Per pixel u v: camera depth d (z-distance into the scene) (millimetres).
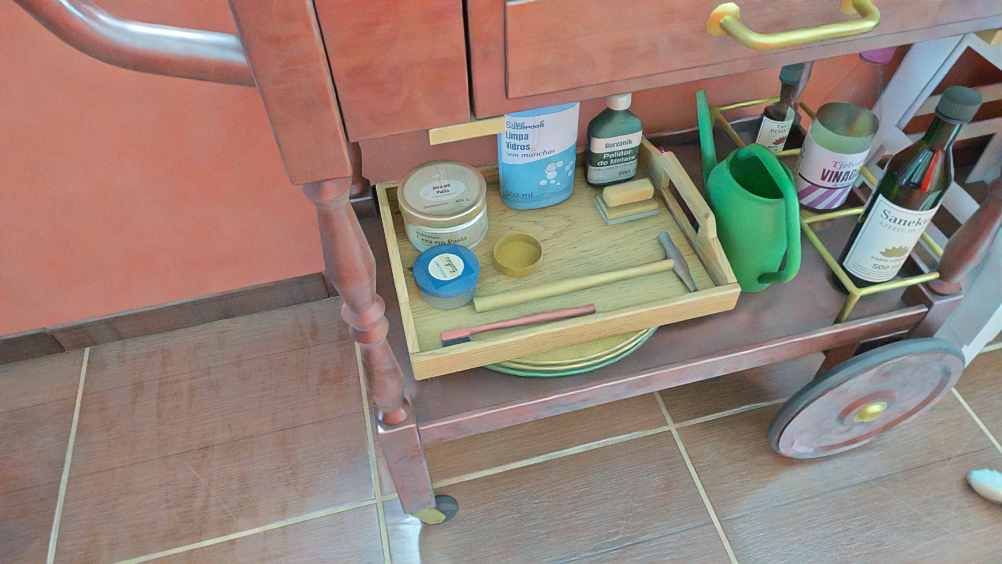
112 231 947
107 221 933
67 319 1047
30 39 737
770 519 888
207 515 912
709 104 1045
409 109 410
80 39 334
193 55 355
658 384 741
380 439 674
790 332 775
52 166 853
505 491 923
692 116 1055
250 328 1114
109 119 826
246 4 334
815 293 811
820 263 841
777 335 773
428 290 730
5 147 820
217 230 991
